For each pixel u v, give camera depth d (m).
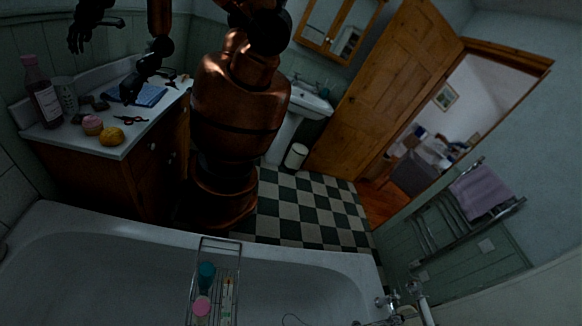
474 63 2.186
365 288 0.746
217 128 0.574
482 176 0.915
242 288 0.878
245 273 0.755
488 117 3.075
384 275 1.589
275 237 1.382
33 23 0.200
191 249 0.561
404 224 1.546
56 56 0.303
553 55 0.549
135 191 0.555
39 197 0.375
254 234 1.321
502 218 0.831
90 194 0.500
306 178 2.051
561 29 0.476
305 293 0.945
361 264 0.831
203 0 0.962
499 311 0.487
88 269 0.522
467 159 1.107
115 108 0.481
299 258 0.716
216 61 0.468
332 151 1.982
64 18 0.269
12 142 0.254
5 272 0.231
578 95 0.465
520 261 0.681
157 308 0.656
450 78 2.492
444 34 1.054
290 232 1.474
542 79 0.628
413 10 0.938
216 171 0.806
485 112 2.982
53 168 0.385
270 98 0.556
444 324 0.673
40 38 0.235
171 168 0.910
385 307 0.717
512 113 0.815
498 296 0.509
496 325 0.478
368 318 0.659
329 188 2.119
